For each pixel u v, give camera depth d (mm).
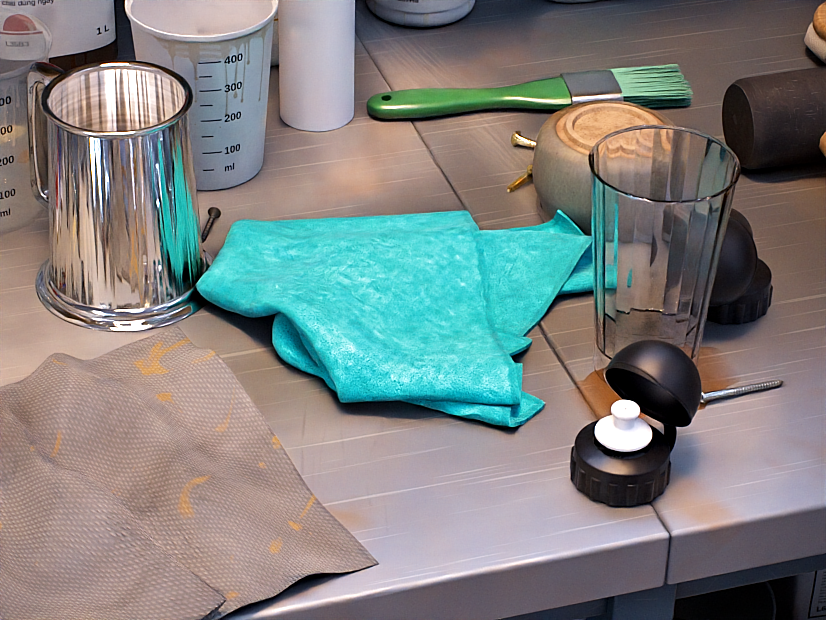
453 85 1524
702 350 1278
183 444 1180
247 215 1384
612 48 1572
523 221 1385
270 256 1324
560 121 1377
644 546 1144
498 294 1306
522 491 1172
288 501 1157
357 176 1425
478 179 1425
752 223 1389
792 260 1356
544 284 1311
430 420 1220
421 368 1219
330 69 1445
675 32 1593
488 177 1427
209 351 1240
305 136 1464
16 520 1131
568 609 1196
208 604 1071
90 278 1275
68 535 1105
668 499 1169
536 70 1543
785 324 1301
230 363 1258
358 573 1117
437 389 1211
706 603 2025
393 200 1402
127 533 1104
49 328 1282
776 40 1586
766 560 1177
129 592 1090
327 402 1231
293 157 1442
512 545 1136
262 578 1100
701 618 2037
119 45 1560
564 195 1353
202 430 1204
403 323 1263
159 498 1149
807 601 2002
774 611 1921
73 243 1269
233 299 1277
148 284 1277
